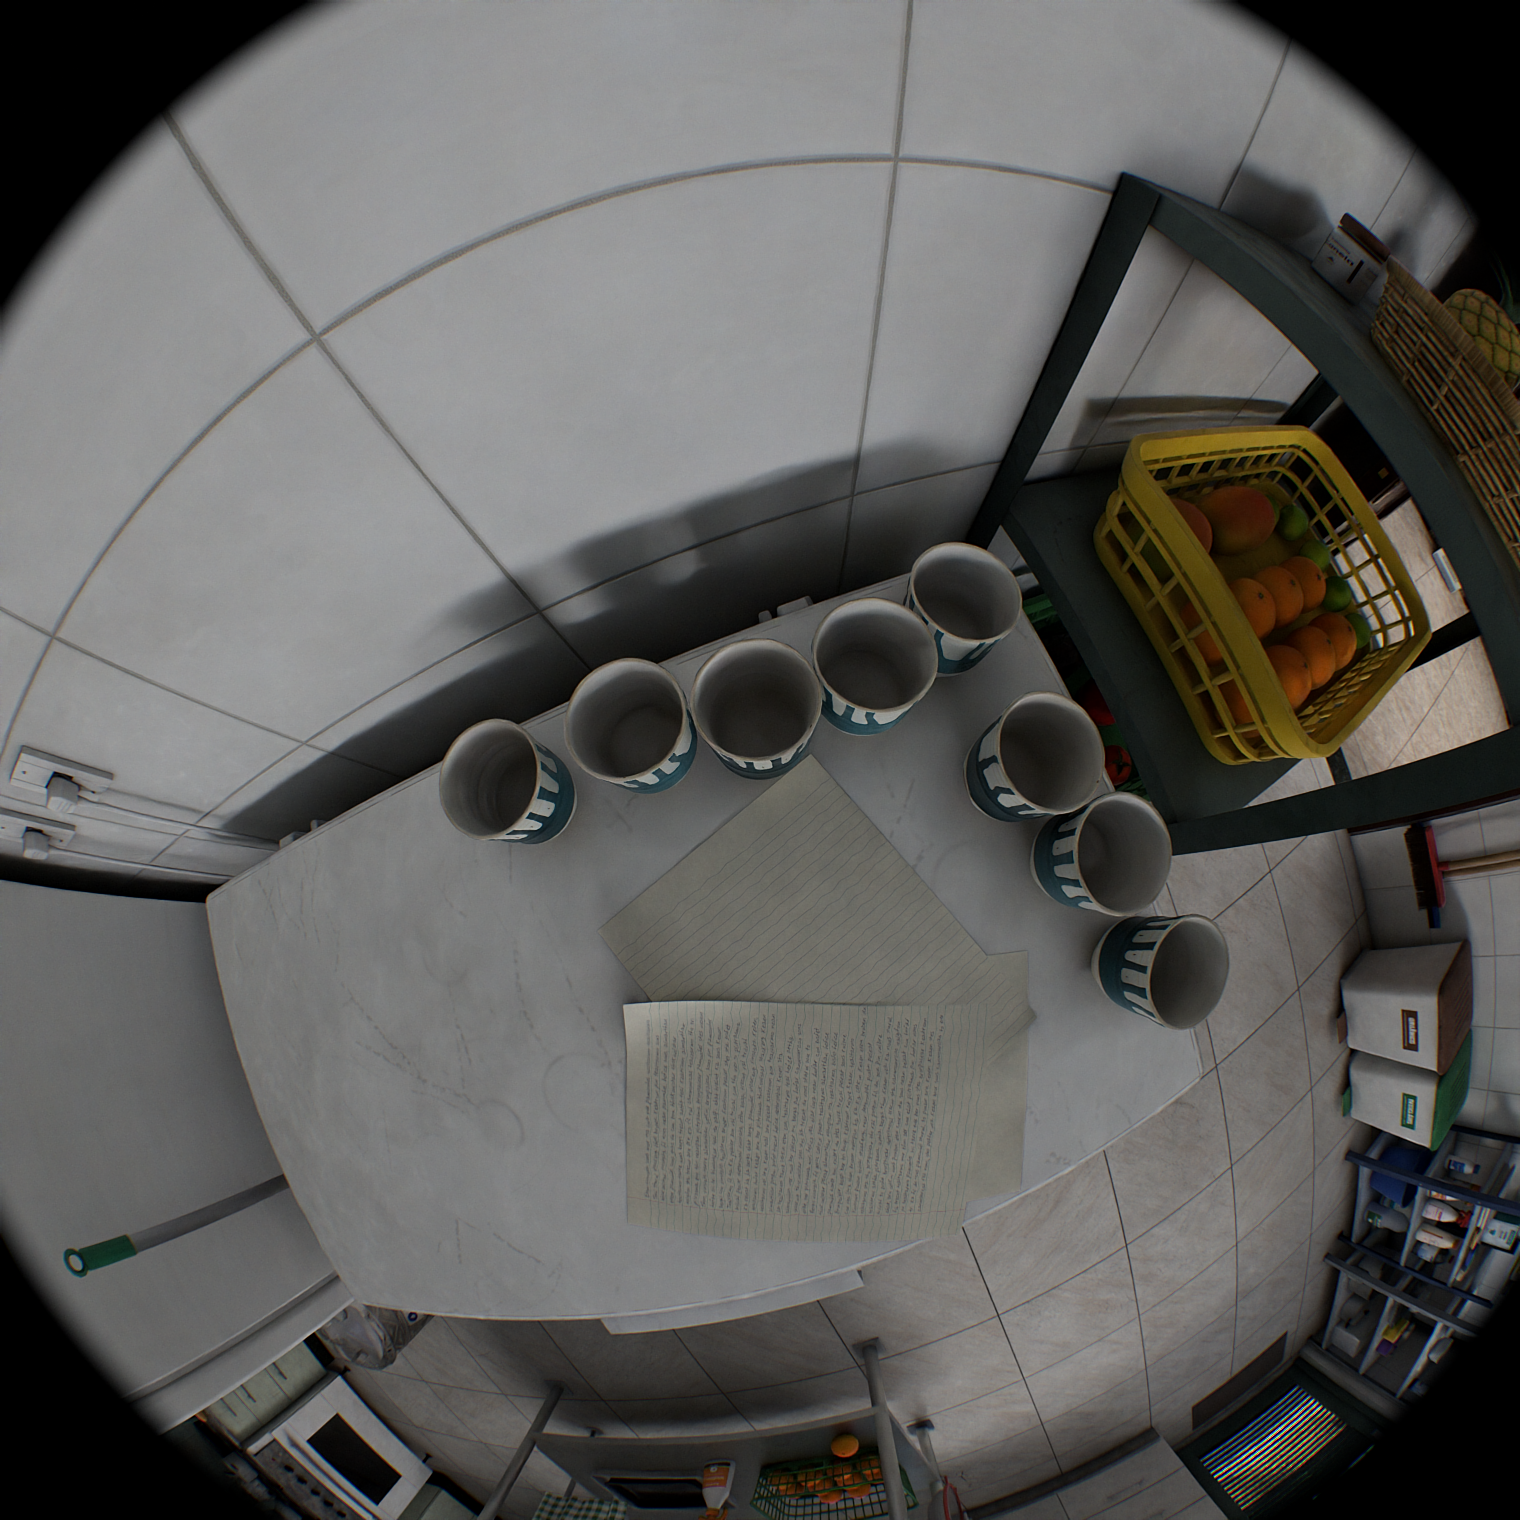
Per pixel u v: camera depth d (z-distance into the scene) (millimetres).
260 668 291
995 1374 865
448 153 82
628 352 229
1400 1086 692
